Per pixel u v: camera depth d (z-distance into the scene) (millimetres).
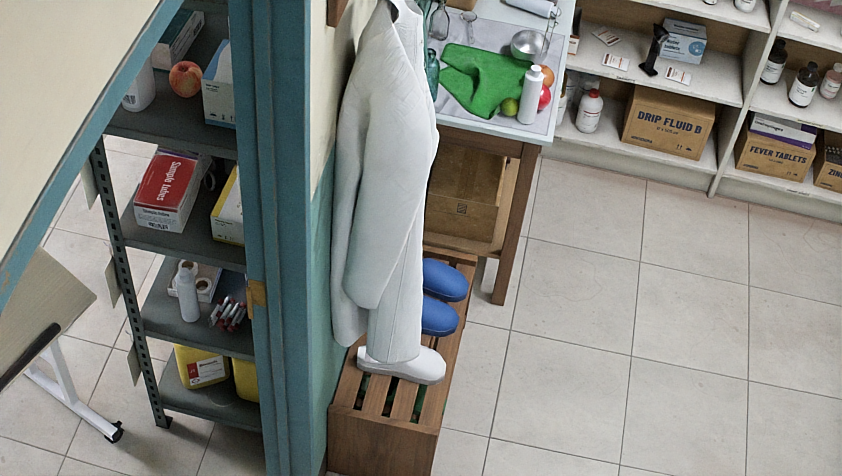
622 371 3219
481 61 2910
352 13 1881
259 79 1595
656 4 3169
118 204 3498
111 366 3076
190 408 2850
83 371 3055
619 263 3504
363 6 1978
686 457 3032
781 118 3504
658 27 3304
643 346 3287
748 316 3403
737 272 3522
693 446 3058
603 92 3828
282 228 1878
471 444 3012
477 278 3414
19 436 2887
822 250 3624
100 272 3303
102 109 836
